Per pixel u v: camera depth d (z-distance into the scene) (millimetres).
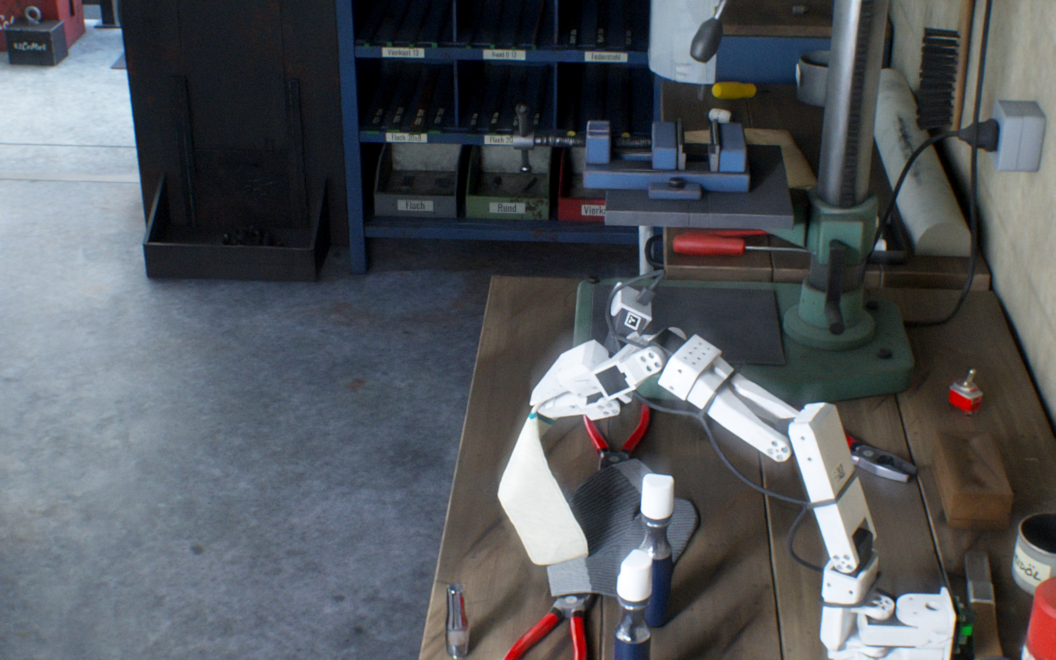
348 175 3994
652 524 1458
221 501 3221
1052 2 1916
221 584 2983
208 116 4124
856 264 1841
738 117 2688
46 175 4692
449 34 3898
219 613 2907
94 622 2885
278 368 3694
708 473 1742
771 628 1511
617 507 1676
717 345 1913
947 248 2213
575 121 3944
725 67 3108
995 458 1684
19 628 2870
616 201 1811
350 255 4099
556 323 2046
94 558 3054
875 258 2189
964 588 1564
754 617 1525
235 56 4042
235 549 3079
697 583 1571
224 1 3976
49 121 5081
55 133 4990
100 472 3314
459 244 4279
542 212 4071
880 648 1435
